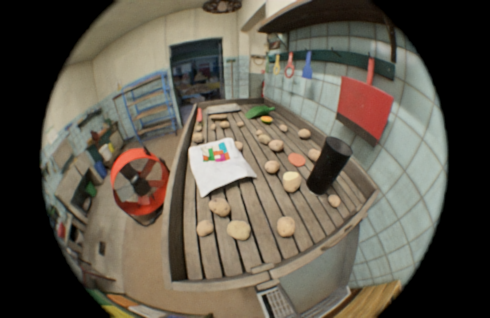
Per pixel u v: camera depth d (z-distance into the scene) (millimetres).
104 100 1220
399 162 162
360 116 287
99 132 1268
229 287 133
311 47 419
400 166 157
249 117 902
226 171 415
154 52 1244
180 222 297
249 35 1583
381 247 165
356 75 262
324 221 296
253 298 494
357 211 226
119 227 752
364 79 232
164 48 1285
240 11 983
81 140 724
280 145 536
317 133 618
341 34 193
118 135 1853
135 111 1900
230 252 249
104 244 473
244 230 267
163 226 217
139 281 378
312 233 273
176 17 836
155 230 888
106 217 759
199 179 406
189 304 380
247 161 520
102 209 815
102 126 1455
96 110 1054
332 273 190
